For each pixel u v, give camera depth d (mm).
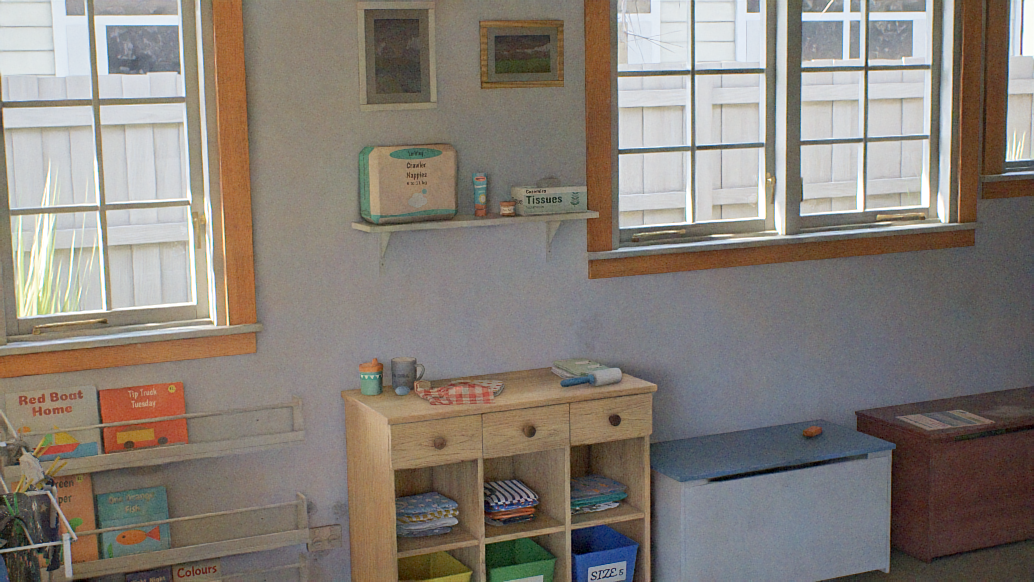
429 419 4498
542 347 5134
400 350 4913
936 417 5551
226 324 4654
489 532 4724
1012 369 6055
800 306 5571
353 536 4862
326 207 4743
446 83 4862
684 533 4925
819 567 5181
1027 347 6074
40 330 4456
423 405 4592
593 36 5045
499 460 5090
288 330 4742
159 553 4554
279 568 4740
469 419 4566
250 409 4633
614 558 4888
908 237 5724
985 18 5767
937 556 5479
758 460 5061
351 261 4802
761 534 5058
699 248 5304
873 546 5271
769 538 5074
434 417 4503
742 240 5402
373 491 4642
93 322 4529
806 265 5559
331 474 4866
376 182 4651
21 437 3214
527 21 4936
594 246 5149
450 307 4969
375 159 4641
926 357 5857
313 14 4646
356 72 4729
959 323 5906
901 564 5401
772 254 5468
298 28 4632
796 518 5112
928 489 5366
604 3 5047
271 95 4623
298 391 4782
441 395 4657
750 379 5517
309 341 4776
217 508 4718
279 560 4827
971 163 5806
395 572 4548
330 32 4676
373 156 4642
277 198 4672
